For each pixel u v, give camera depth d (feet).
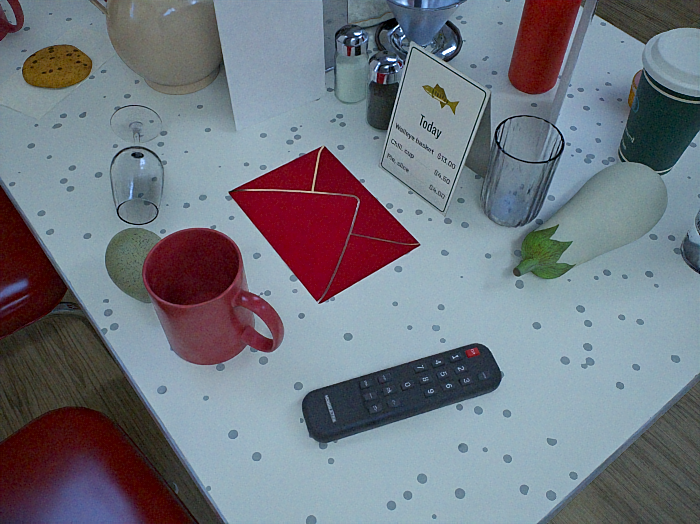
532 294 2.156
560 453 1.849
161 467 4.314
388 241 2.271
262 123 2.611
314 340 2.050
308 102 2.680
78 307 3.520
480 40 2.931
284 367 1.996
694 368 2.006
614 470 4.329
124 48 2.475
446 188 2.282
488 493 1.784
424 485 1.794
